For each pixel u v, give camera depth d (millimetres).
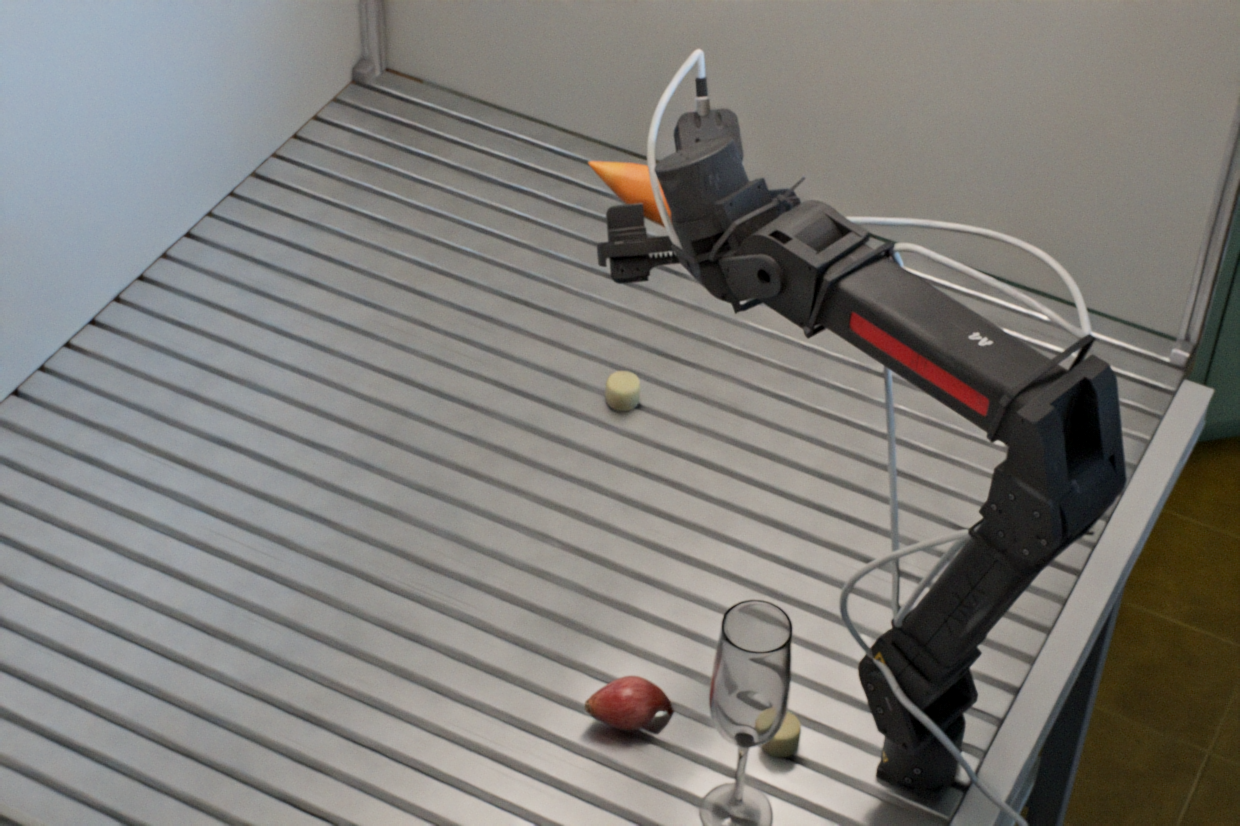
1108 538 2091
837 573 2042
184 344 2228
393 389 2193
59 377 2199
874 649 1799
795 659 1967
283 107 2442
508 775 1865
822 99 2322
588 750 1889
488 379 2215
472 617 1989
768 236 1658
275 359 2221
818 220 1674
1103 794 2985
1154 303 2281
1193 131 2145
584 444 2149
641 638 1978
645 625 1989
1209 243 2186
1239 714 3092
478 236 2367
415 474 2111
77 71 2091
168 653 1951
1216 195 2151
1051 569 2056
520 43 2464
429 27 2511
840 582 2037
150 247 2301
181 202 2325
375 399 2187
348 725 1896
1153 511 2136
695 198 1703
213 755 1868
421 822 1828
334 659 1947
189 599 1989
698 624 1992
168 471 2102
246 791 1843
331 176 2439
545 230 2378
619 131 2473
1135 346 2282
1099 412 1578
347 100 2531
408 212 2391
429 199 2408
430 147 2473
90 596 1987
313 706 1909
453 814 1835
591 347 2249
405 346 2242
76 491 2086
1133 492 2136
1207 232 2179
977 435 2180
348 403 2177
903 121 2292
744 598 2016
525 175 2444
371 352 2231
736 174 1709
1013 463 1568
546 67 2467
